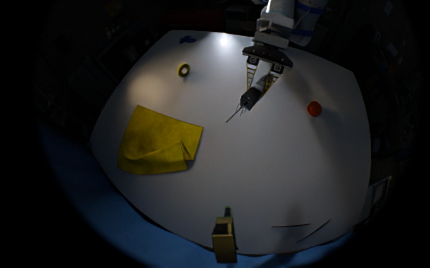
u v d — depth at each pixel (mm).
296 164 346
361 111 430
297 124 445
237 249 125
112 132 406
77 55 668
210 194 299
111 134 398
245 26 1325
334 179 261
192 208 257
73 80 553
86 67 745
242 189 310
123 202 184
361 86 1491
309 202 231
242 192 303
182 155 375
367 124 368
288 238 131
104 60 1264
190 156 382
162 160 352
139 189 268
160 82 600
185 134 434
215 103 520
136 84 599
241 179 334
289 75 610
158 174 328
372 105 1183
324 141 381
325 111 468
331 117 444
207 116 484
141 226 121
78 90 656
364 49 925
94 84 940
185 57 716
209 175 344
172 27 1924
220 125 461
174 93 555
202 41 820
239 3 1849
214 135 436
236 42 797
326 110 470
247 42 797
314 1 227
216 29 1779
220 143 418
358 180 195
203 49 757
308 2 244
